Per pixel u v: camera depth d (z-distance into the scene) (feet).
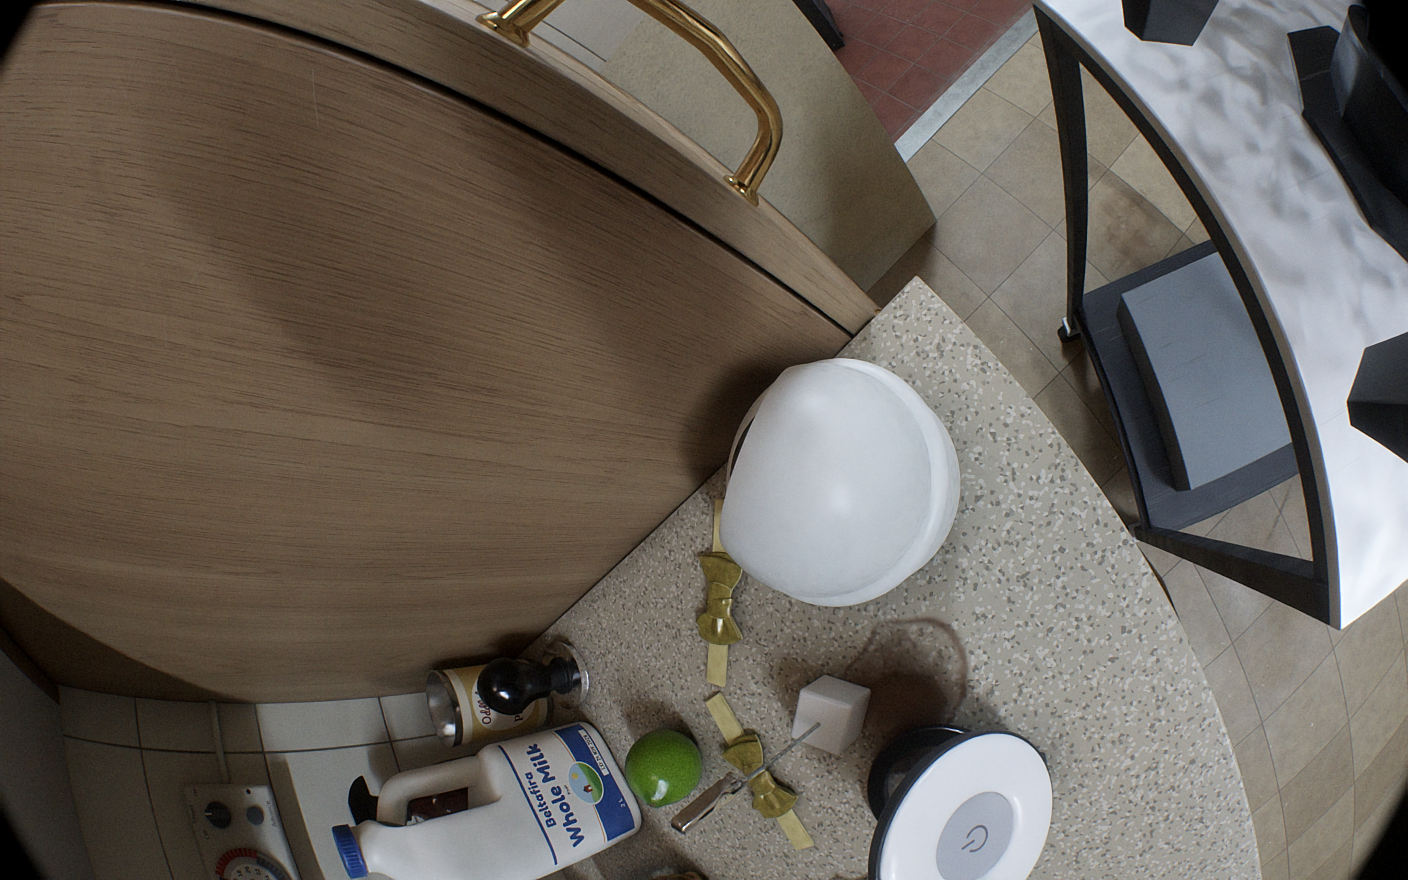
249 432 0.443
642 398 0.783
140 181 0.180
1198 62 0.416
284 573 0.662
